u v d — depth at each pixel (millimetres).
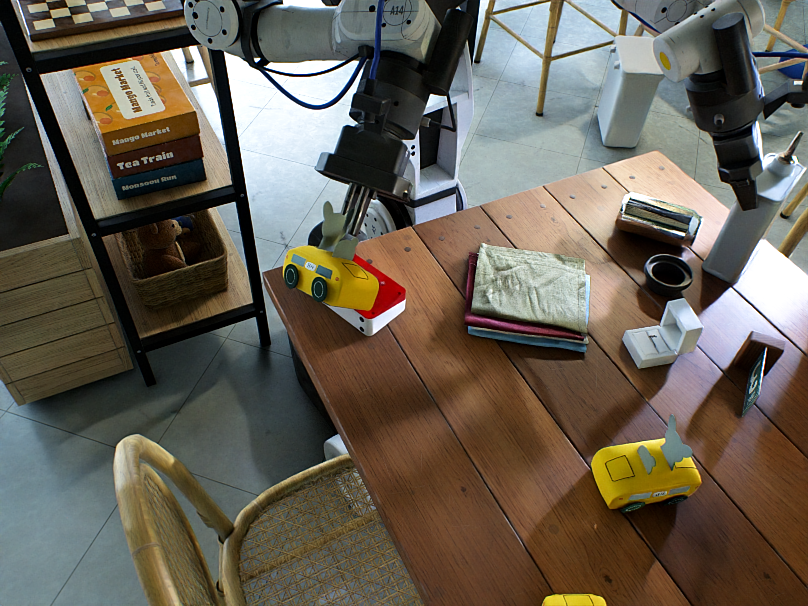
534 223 1231
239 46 952
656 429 963
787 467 933
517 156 2602
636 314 1100
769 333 1084
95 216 1497
